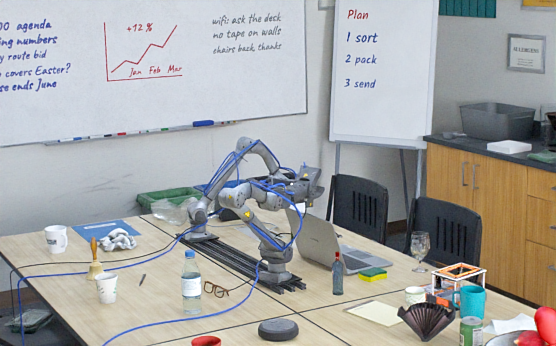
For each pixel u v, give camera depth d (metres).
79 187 5.581
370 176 6.543
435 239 4.176
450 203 4.084
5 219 5.412
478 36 5.942
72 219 5.597
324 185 6.380
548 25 5.412
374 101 5.913
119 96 5.579
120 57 5.539
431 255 4.202
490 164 5.227
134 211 5.771
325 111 6.277
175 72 5.716
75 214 5.600
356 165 6.472
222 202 3.229
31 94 5.337
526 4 5.532
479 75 5.979
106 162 5.631
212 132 5.919
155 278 3.620
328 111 6.288
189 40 5.721
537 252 4.992
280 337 2.977
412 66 5.764
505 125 5.371
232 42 5.856
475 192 5.369
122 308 3.314
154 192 5.763
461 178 5.462
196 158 5.900
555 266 4.890
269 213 4.506
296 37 6.058
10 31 5.221
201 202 4.026
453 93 6.225
